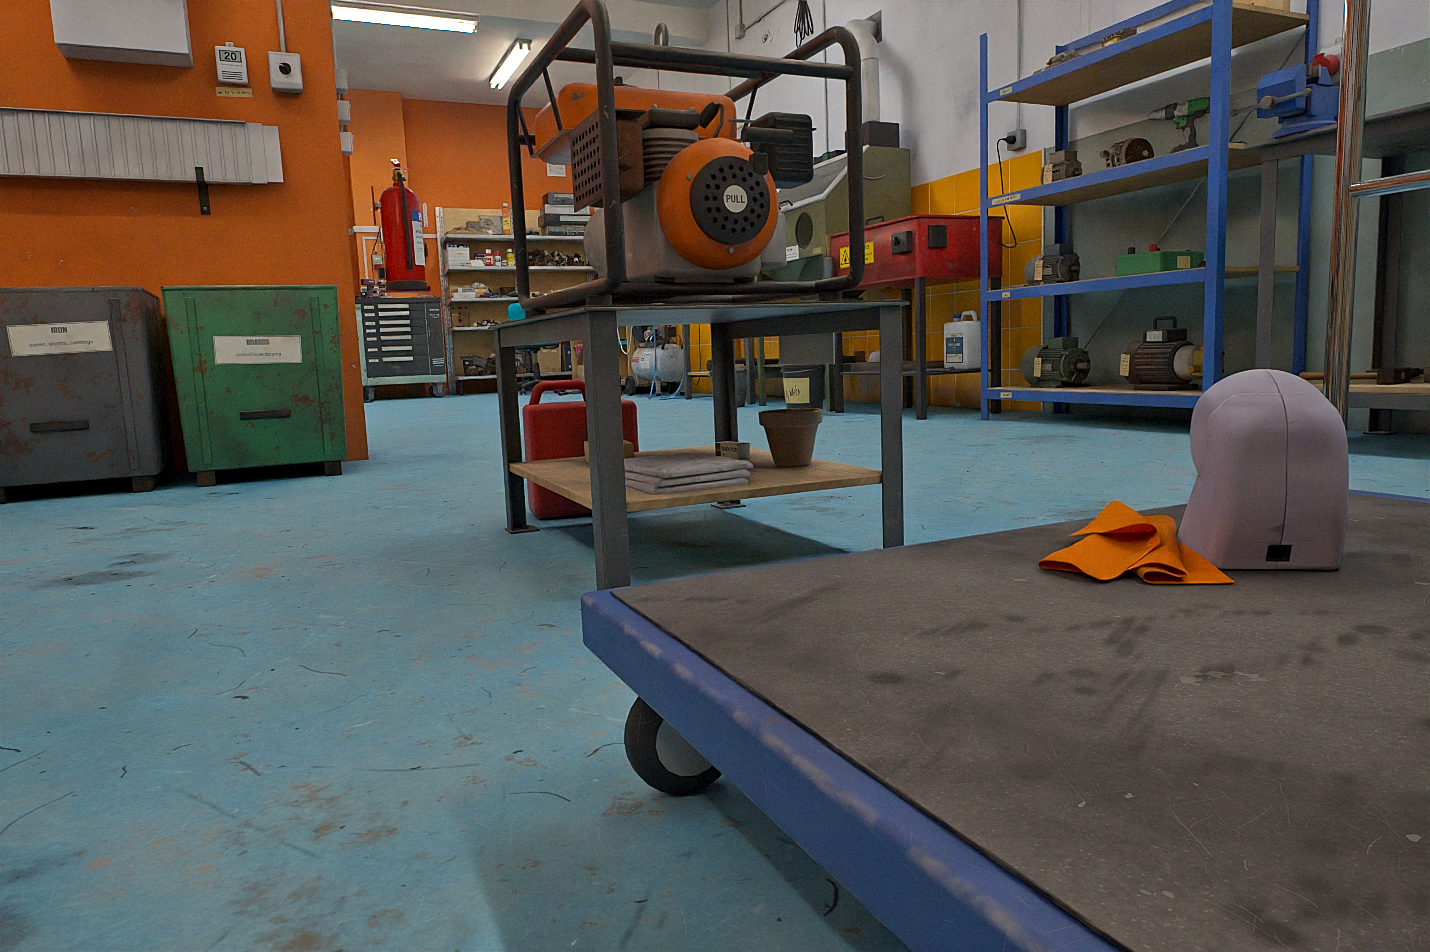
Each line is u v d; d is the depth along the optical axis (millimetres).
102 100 3020
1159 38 3136
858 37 5131
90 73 2999
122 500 2618
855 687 501
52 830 728
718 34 7175
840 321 1647
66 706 1001
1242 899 301
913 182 5165
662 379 7442
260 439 2883
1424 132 2556
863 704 476
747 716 476
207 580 1575
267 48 3200
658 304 1318
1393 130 2359
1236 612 606
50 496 2769
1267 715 443
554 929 577
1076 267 3822
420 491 2557
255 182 3178
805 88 6100
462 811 732
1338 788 370
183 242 3153
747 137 1389
